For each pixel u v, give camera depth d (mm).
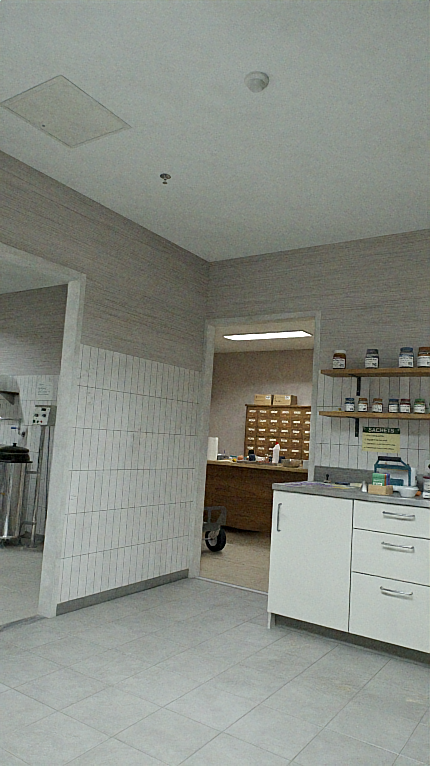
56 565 3334
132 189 3415
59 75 2353
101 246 3667
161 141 2836
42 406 5341
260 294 4405
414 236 3776
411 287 3745
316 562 3216
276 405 8506
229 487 6689
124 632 3135
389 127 2586
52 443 5556
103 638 3024
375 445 3750
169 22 2016
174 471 4315
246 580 4473
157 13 1976
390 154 2822
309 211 3574
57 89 2453
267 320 4348
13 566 4451
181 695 2416
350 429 3861
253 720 2239
